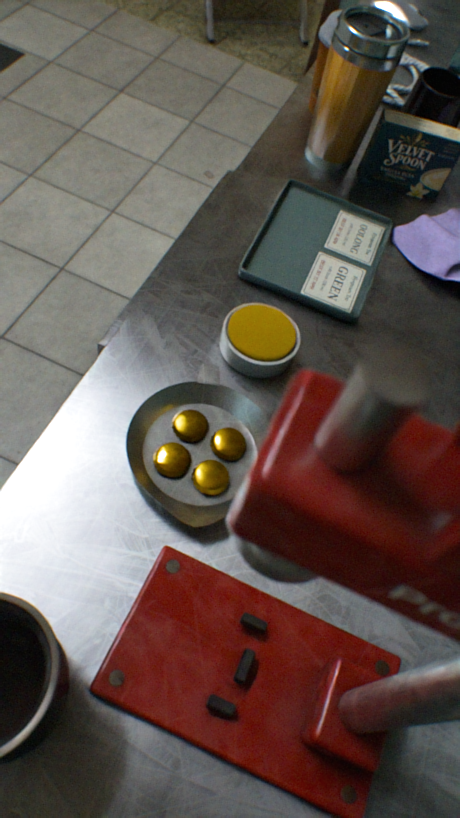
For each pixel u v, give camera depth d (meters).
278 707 0.437
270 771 0.415
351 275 0.699
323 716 0.406
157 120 2.230
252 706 0.434
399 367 0.142
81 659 0.444
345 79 0.696
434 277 0.731
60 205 1.912
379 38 0.681
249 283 0.672
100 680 0.426
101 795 0.403
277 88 2.483
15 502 0.496
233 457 0.546
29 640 0.435
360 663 0.463
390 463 0.171
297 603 0.493
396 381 0.139
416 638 0.495
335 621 0.491
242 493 0.174
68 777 0.405
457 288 0.728
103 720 0.426
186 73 2.424
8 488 0.501
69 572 0.474
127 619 0.451
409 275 0.725
